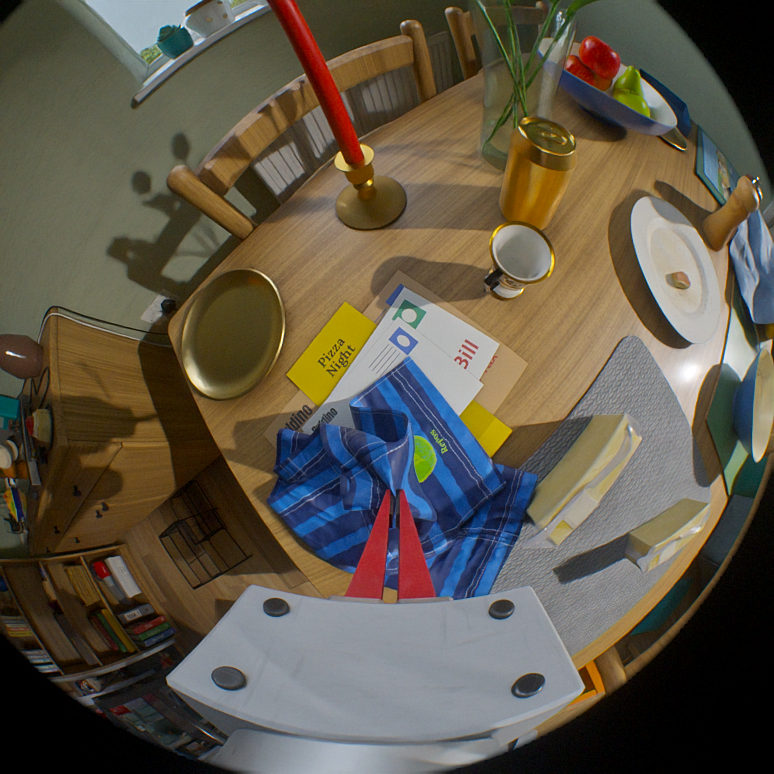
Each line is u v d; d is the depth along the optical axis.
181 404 0.852
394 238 0.300
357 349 0.277
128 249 0.634
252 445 0.288
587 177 0.236
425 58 0.307
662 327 0.167
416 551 0.085
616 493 0.148
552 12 0.076
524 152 0.168
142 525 1.184
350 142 0.226
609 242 0.213
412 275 0.282
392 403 0.248
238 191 0.750
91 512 0.622
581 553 0.141
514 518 0.176
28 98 0.151
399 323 0.268
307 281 0.320
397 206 0.304
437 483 0.214
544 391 0.210
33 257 0.409
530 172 0.178
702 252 0.131
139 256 0.676
